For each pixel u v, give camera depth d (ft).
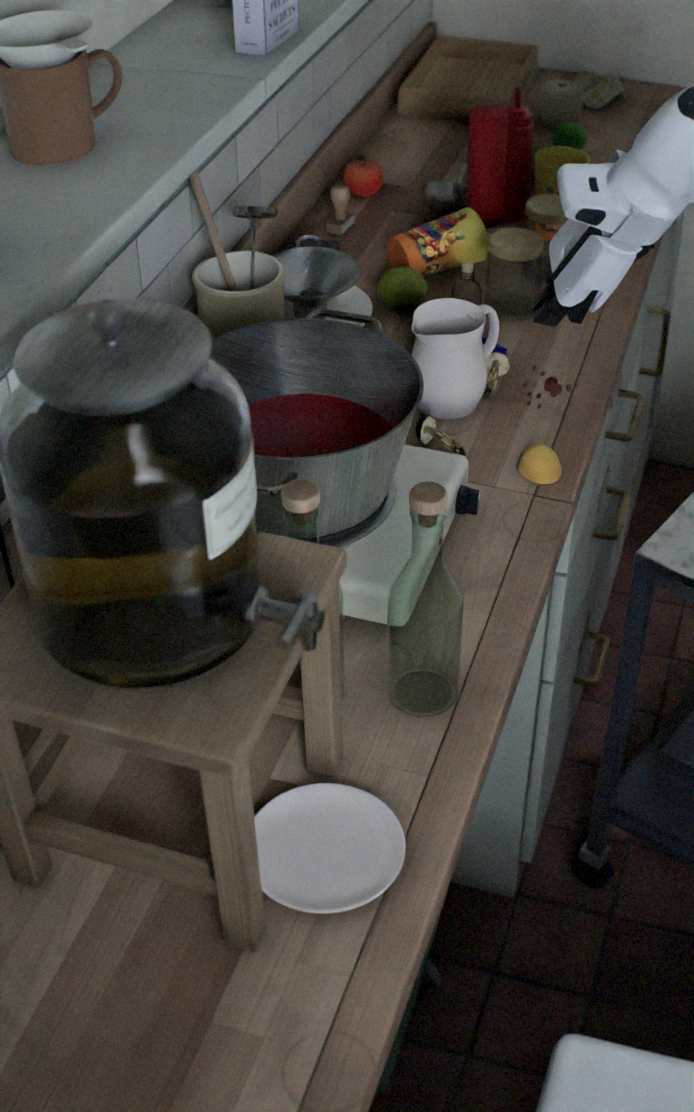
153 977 3.563
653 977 6.828
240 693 3.233
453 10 8.490
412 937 3.653
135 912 3.723
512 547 4.887
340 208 6.650
